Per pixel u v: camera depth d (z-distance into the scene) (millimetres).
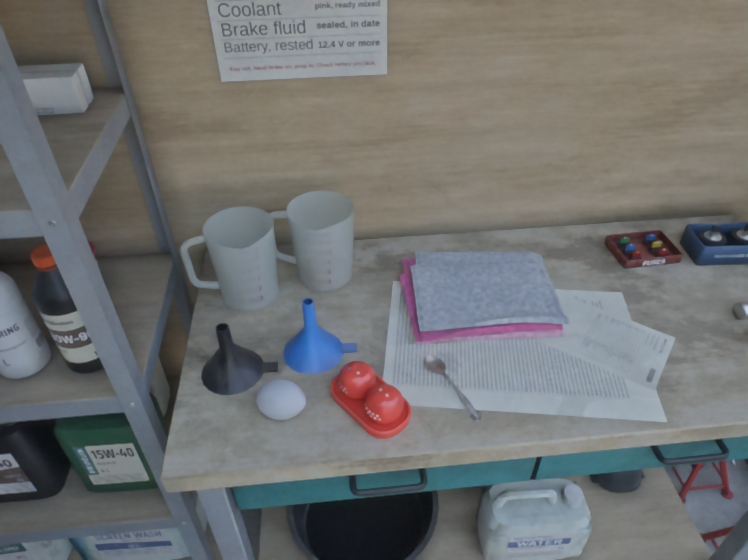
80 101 943
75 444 1158
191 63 1030
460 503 1612
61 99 937
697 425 923
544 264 1235
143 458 1208
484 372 1007
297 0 979
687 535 1539
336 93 1092
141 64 1022
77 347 967
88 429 1141
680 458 1010
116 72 1022
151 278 1208
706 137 1238
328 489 1018
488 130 1174
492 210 1301
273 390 903
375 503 1605
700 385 984
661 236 1289
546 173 1253
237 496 1002
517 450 907
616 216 1348
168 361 1496
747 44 1115
